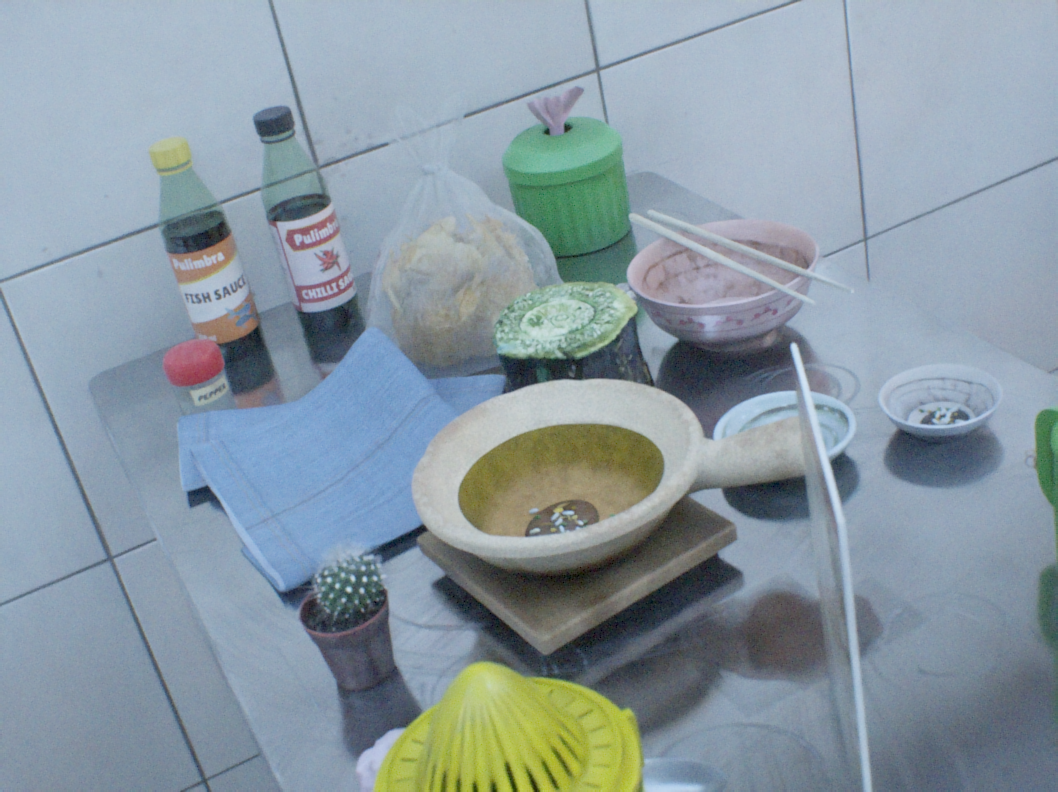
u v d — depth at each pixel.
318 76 1.321
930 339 1.097
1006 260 1.817
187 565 1.021
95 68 1.229
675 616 0.874
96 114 1.243
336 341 1.284
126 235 1.297
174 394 1.254
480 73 1.394
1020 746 0.734
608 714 0.619
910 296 1.764
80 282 1.292
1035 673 0.777
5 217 1.241
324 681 0.883
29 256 1.263
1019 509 0.900
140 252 1.307
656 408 0.934
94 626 1.427
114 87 1.242
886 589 0.859
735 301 1.189
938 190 1.720
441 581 0.949
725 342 1.107
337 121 1.346
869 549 0.895
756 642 0.840
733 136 1.556
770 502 0.956
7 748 1.433
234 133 1.305
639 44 1.461
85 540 1.388
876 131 1.643
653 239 1.343
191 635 1.481
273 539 1.019
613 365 1.043
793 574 0.888
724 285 1.198
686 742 0.782
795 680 0.807
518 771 0.575
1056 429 0.792
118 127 1.256
